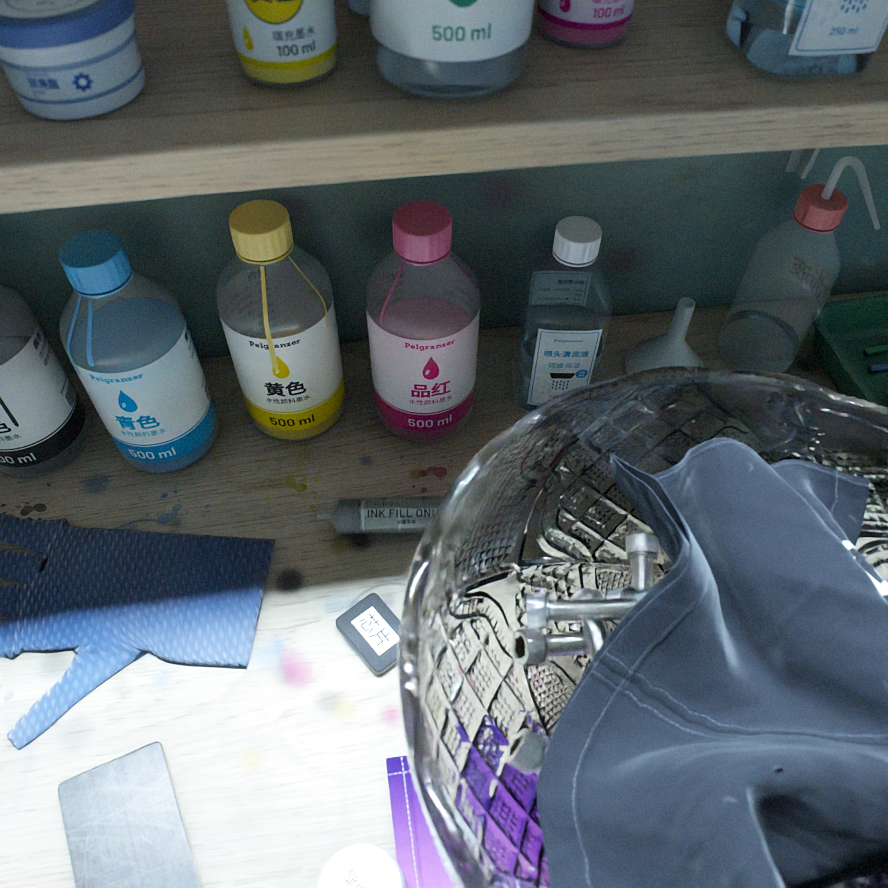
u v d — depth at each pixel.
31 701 0.438
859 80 0.337
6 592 0.477
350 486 0.534
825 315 0.609
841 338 0.627
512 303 0.618
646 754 0.330
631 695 0.346
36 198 0.299
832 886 0.305
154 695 0.441
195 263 0.538
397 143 0.307
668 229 0.582
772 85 0.332
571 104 0.318
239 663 0.451
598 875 0.302
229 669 0.452
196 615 0.466
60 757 0.419
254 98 0.318
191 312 0.573
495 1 0.285
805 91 0.329
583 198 0.547
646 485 0.368
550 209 0.550
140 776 0.406
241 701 0.440
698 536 0.392
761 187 0.563
